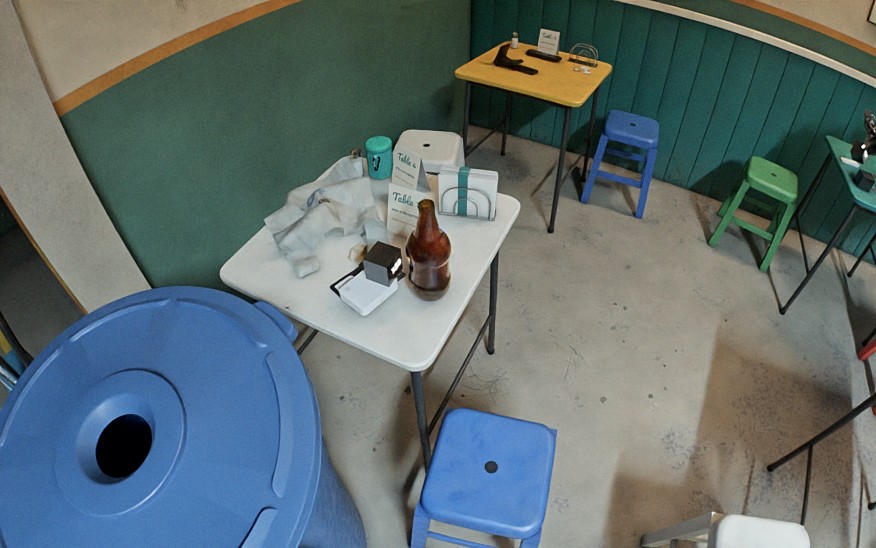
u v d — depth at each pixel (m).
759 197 2.257
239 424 0.620
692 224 2.265
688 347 1.706
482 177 1.081
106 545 0.463
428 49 2.214
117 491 0.511
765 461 1.323
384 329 0.919
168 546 0.478
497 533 0.887
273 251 1.088
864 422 1.360
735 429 1.429
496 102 2.797
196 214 1.325
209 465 0.570
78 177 0.870
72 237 0.902
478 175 1.090
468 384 1.626
